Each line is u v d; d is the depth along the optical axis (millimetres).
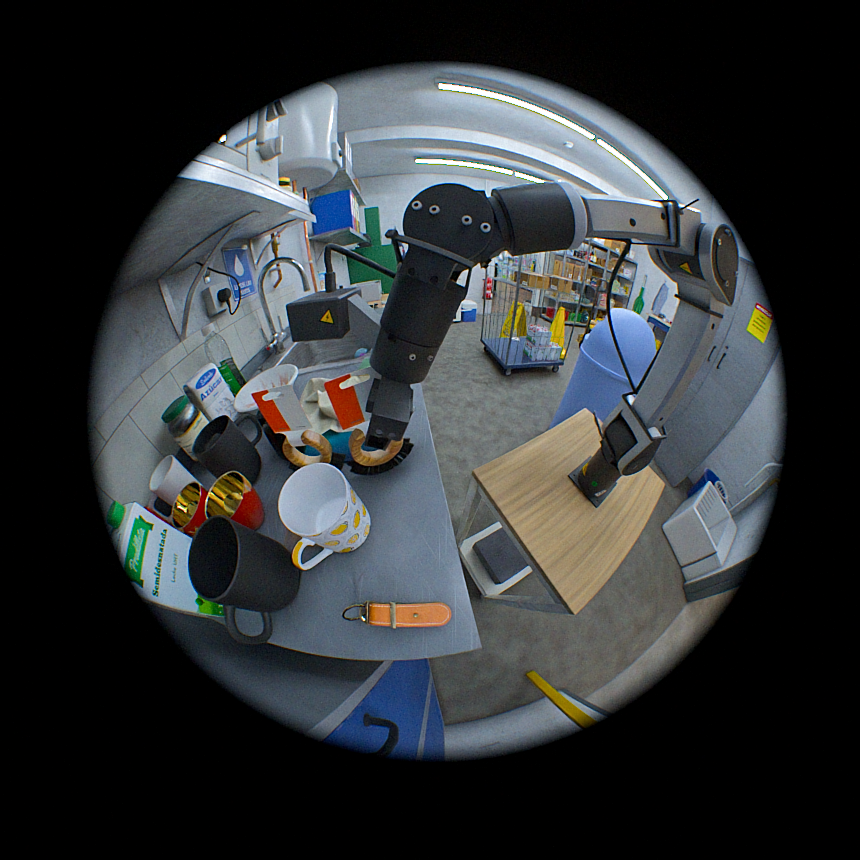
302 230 779
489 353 2518
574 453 378
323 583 163
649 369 200
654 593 458
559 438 412
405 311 136
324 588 158
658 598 421
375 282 1817
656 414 169
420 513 240
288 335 786
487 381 2043
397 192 2103
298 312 119
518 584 750
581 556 224
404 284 127
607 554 214
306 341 139
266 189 107
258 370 559
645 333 632
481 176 1969
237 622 88
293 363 691
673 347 133
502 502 315
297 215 357
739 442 436
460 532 618
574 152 741
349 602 151
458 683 382
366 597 158
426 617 140
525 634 543
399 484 271
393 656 108
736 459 450
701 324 86
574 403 1095
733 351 367
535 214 83
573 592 185
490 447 1429
